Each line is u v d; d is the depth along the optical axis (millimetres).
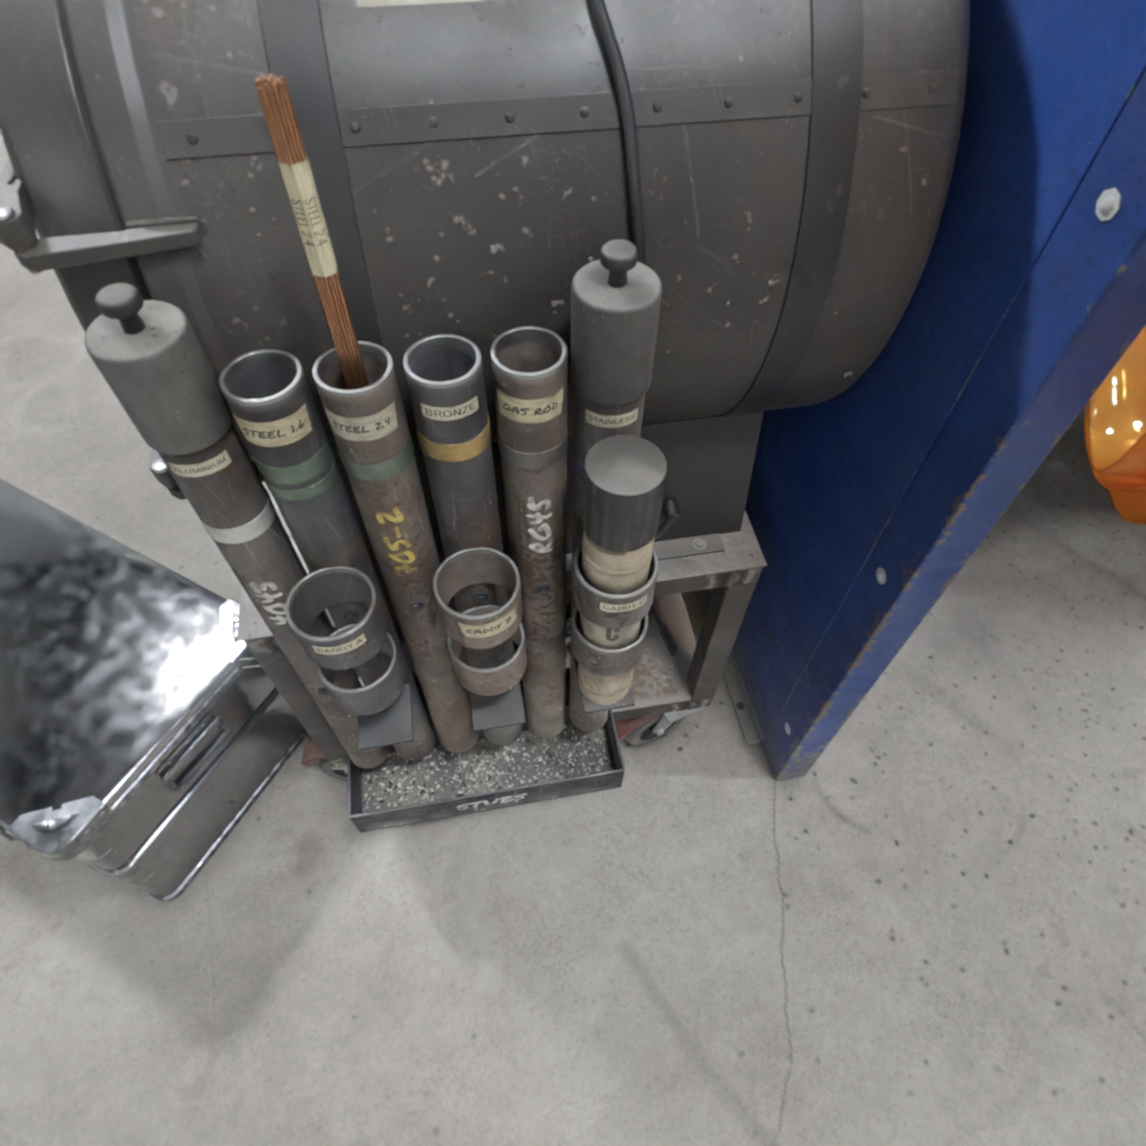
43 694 1091
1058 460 1874
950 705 1486
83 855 1033
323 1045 1144
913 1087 1126
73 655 1128
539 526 686
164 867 1197
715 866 1303
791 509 1140
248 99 489
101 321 490
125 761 1035
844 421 942
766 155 553
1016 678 1523
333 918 1245
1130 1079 1136
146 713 1076
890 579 885
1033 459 694
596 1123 1094
